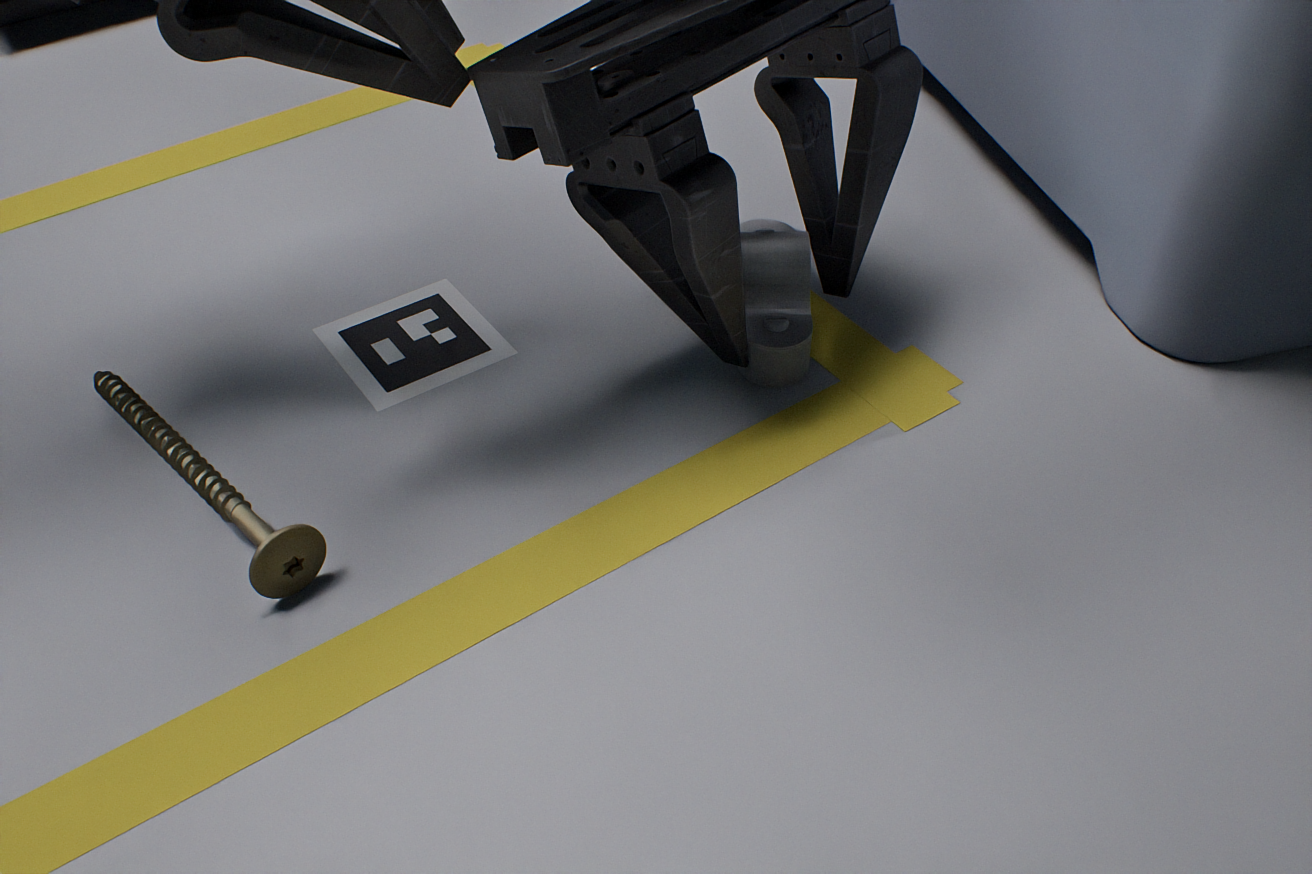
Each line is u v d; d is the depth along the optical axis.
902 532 0.354
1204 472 0.370
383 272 0.447
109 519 0.361
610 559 0.348
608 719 0.310
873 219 0.406
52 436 0.386
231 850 0.285
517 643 0.327
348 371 0.407
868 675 0.319
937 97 0.535
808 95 0.409
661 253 0.377
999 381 0.401
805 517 0.359
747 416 0.390
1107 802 0.292
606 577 0.343
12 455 0.380
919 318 0.425
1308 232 0.370
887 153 0.391
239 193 0.485
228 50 0.303
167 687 0.318
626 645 0.326
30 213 0.476
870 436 0.383
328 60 0.317
